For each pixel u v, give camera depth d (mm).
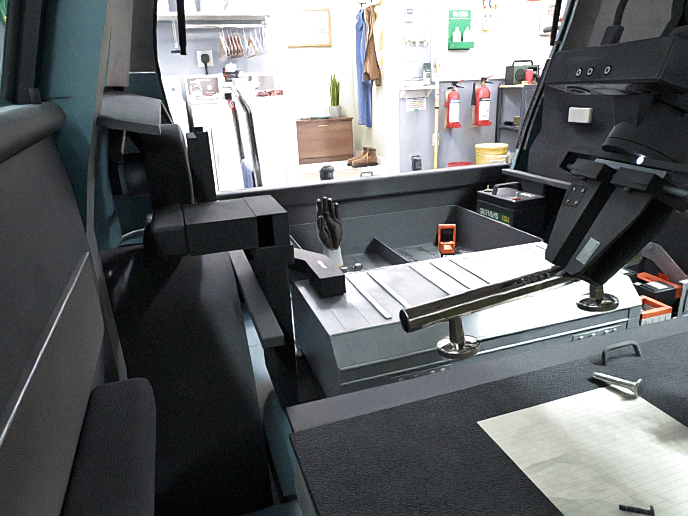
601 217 368
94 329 568
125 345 819
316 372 966
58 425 384
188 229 752
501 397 712
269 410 952
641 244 353
